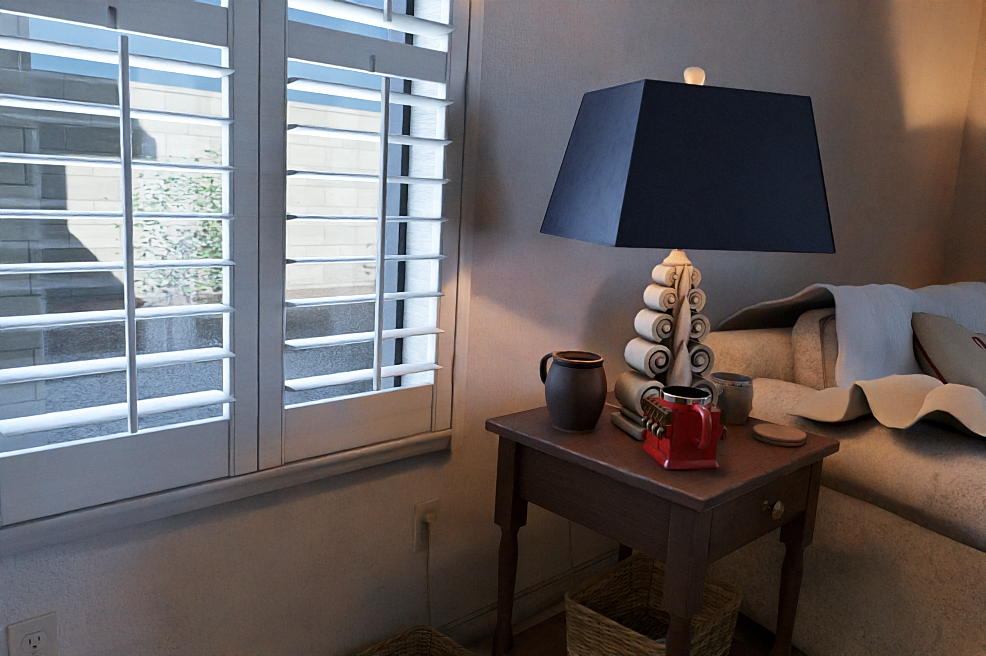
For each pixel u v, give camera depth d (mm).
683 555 1262
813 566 1743
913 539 1535
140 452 1237
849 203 2987
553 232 1511
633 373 1531
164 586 1338
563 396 1470
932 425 1634
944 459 1486
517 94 1719
